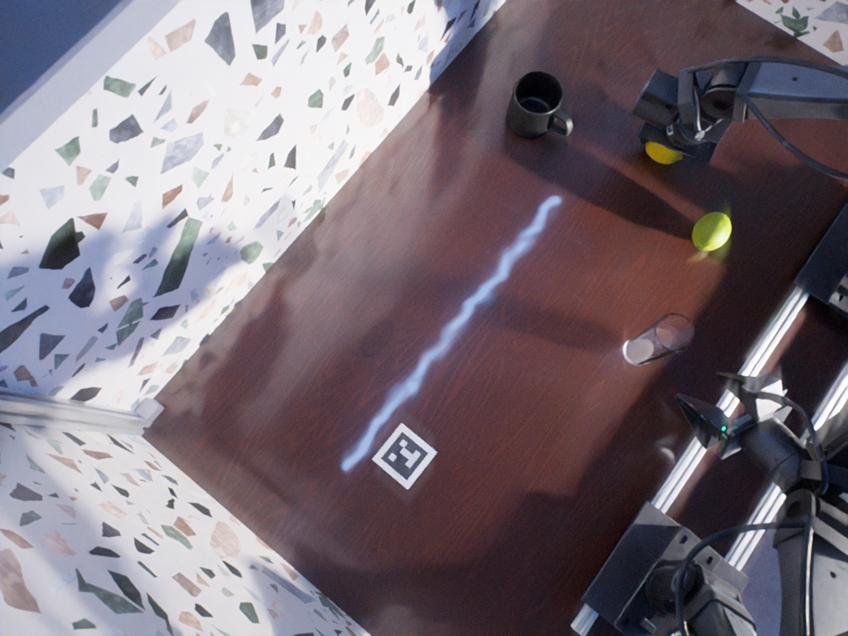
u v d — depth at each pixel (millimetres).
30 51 190
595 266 1084
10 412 692
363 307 1064
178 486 917
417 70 1075
